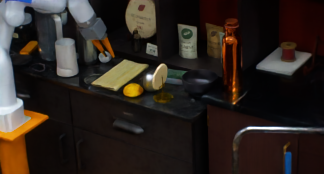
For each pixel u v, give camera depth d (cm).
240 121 338.3
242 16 349.7
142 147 365.0
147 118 356.6
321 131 282.1
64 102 380.4
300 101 334.6
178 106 350.9
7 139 354.9
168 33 380.5
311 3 362.2
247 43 357.4
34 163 407.0
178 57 384.9
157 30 376.2
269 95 340.0
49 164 401.3
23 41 410.9
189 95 358.6
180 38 382.9
